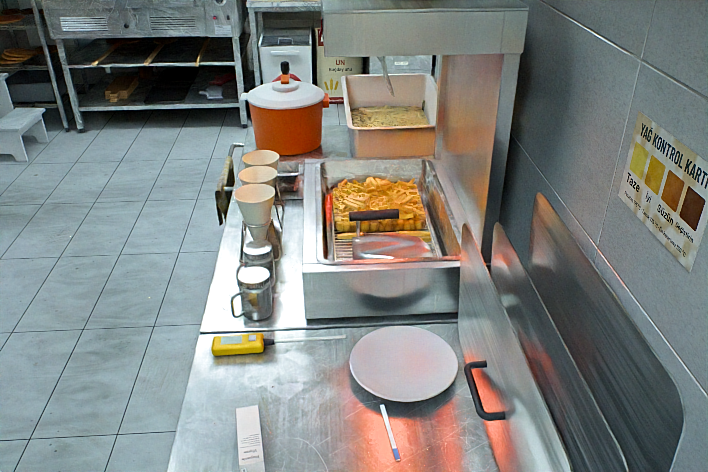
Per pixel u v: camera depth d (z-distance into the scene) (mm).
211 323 1332
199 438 1066
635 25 845
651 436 711
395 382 1167
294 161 1899
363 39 1026
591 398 742
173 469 1011
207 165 4138
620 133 899
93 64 4329
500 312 903
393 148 1820
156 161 4197
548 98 1176
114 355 2539
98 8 4174
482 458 1028
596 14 961
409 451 1040
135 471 2054
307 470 1009
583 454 767
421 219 1555
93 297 2880
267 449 1045
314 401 1138
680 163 746
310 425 1089
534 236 1081
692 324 739
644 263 845
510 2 1048
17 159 4188
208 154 4295
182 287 2946
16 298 2875
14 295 2896
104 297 2880
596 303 837
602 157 959
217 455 1035
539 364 916
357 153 1823
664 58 777
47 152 4334
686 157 733
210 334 1302
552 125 1161
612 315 797
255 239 1534
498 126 1127
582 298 884
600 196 971
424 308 1329
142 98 4711
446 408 1122
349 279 1277
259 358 1237
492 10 1015
